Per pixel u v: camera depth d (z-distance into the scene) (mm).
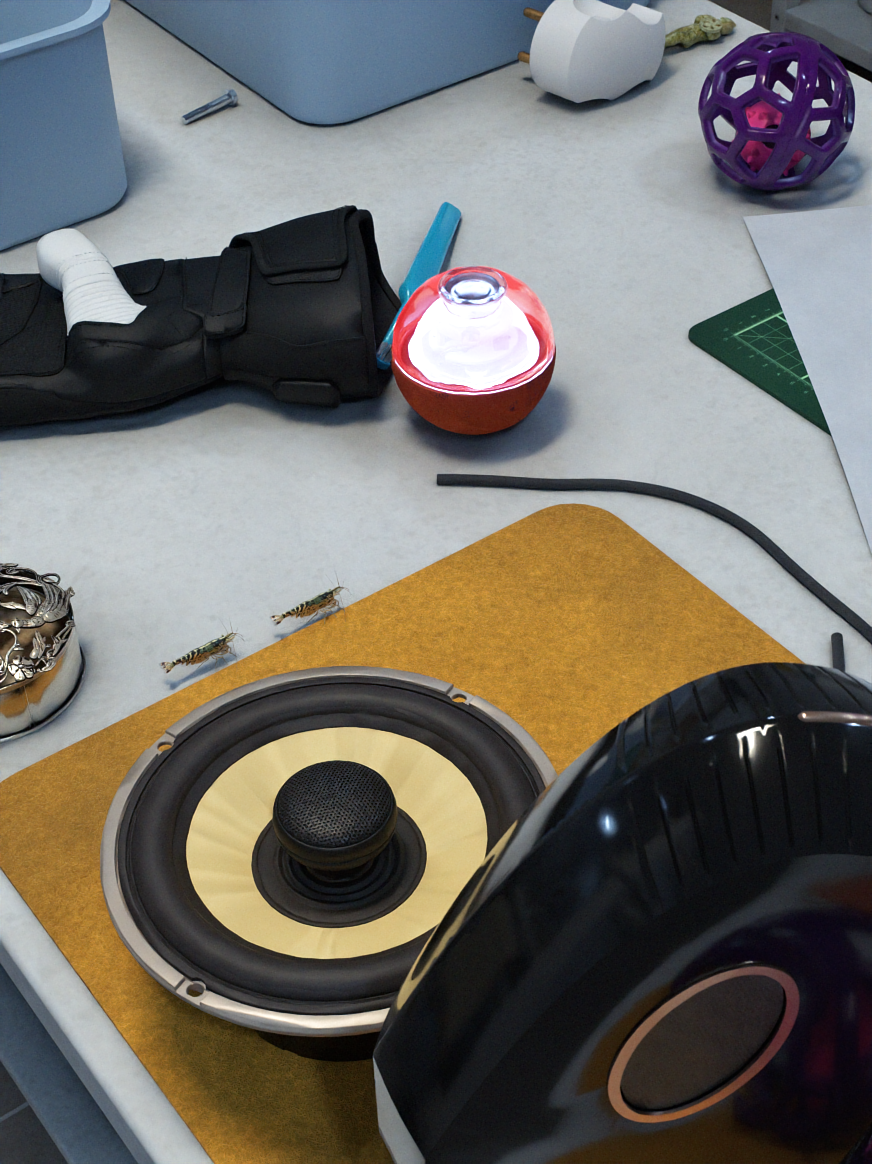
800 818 402
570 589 860
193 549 890
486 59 1229
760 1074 452
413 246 1084
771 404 964
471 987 449
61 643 798
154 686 823
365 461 937
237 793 687
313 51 1154
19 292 998
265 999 611
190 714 707
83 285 957
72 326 947
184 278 986
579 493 914
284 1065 675
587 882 423
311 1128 656
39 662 791
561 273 1059
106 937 719
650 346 1005
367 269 943
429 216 1108
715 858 405
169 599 865
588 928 421
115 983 703
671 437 945
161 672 829
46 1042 1400
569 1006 428
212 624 851
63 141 1072
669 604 850
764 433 946
